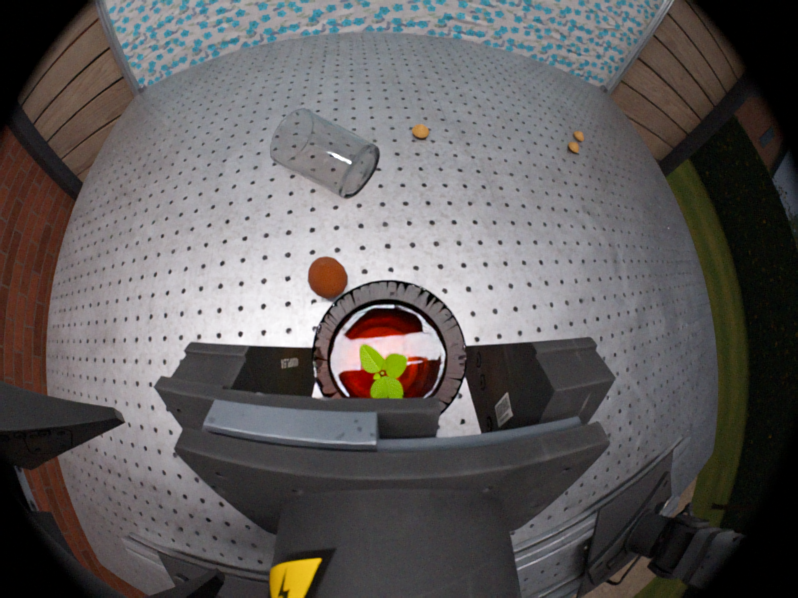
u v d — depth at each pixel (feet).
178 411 0.206
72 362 0.657
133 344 0.749
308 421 0.180
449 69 1.315
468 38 1.476
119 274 0.805
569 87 1.525
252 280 0.866
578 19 0.994
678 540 0.265
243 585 0.466
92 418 0.178
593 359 0.239
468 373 0.497
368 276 0.907
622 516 0.623
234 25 1.041
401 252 0.940
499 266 0.966
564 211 1.082
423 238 0.962
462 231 0.986
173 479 0.642
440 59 1.349
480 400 0.418
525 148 1.164
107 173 0.927
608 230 1.099
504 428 0.313
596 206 1.130
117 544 0.419
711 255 5.833
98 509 0.463
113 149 0.978
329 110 1.103
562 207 1.087
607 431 0.840
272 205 0.943
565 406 0.224
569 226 1.062
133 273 0.816
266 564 0.599
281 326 0.839
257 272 0.874
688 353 0.994
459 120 1.163
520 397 0.280
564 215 1.075
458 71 1.319
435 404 0.195
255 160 0.993
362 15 1.248
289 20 1.167
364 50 1.311
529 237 1.016
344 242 0.930
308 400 0.197
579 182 1.158
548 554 0.603
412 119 1.127
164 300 0.810
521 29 1.294
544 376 0.232
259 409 0.186
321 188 0.979
